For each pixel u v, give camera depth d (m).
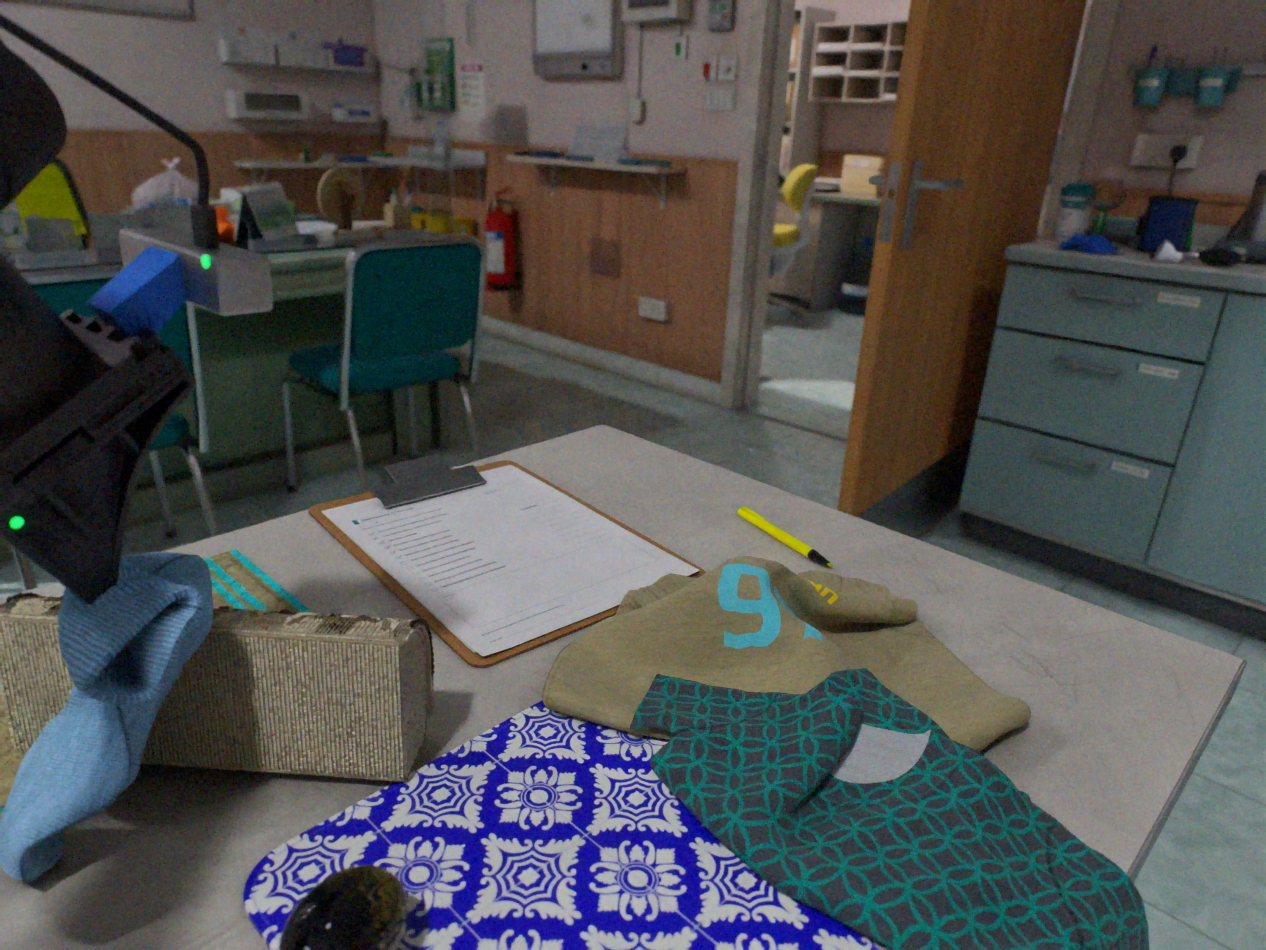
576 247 4.051
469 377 2.527
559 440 1.012
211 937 0.388
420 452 3.033
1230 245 2.084
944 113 1.808
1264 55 2.125
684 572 0.711
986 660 0.617
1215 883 1.384
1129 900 0.427
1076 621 0.672
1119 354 2.068
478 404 3.567
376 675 0.450
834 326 5.262
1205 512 2.025
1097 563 2.296
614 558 0.732
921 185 1.768
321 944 0.341
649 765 0.497
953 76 1.791
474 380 2.527
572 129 3.880
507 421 3.379
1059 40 2.258
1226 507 1.992
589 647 0.587
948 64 1.755
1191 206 2.078
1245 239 2.126
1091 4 2.353
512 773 0.486
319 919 0.346
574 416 3.467
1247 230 2.119
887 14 5.348
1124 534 2.167
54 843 0.419
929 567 0.747
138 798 0.465
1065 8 2.225
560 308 4.247
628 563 0.724
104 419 0.359
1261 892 1.371
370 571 0.704
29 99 0.343
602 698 0.529
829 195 5.286
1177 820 1.510
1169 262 1.981
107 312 0.367
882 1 5.349
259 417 2.618
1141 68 2.283
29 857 0.396
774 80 3.147
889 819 0.443
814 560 0.747
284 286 2.347
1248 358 1.887
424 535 0.760
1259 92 2.151
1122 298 2.001
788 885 0.409
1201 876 1.396
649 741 0.516
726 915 0.404
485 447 3.102
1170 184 2.292
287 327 2.596
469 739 0.519
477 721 0.534
